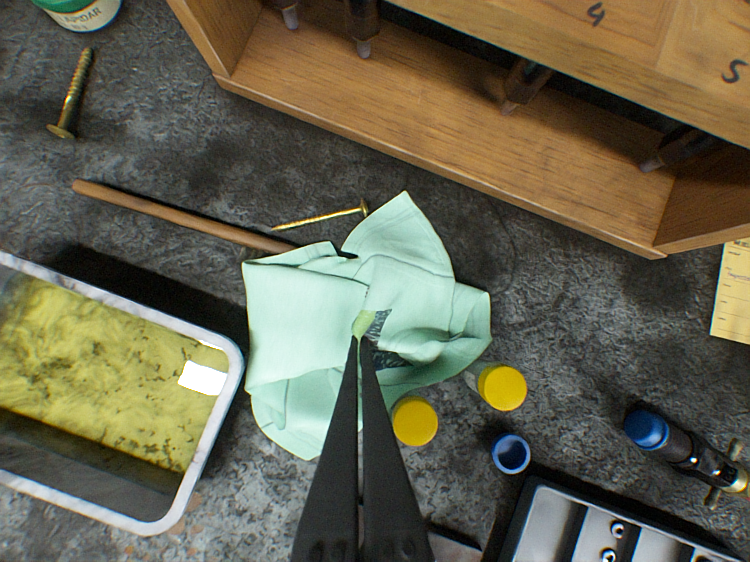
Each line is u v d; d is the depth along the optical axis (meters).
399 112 0.228
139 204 0.217
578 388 0.235
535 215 0.242
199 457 0.182
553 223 0.242
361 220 0.236
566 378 0.235
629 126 0.235
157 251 0.228
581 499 0.214
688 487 0.233
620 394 0.236
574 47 0.114
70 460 0.199
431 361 0.212
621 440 0.233
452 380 0.231
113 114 0.233
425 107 0.229
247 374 0.207
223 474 0.220
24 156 0.228
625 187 0.231
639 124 0.236
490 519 0.226
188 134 0.234
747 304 0.244
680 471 0.218
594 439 0.233
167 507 0.190
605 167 0.232
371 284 0.193
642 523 0.215
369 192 0.237
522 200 0.229
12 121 0.229
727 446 0.237
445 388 0.230
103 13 0.228
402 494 0.111
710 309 0.243
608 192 0.231
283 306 0.203
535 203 0.228
